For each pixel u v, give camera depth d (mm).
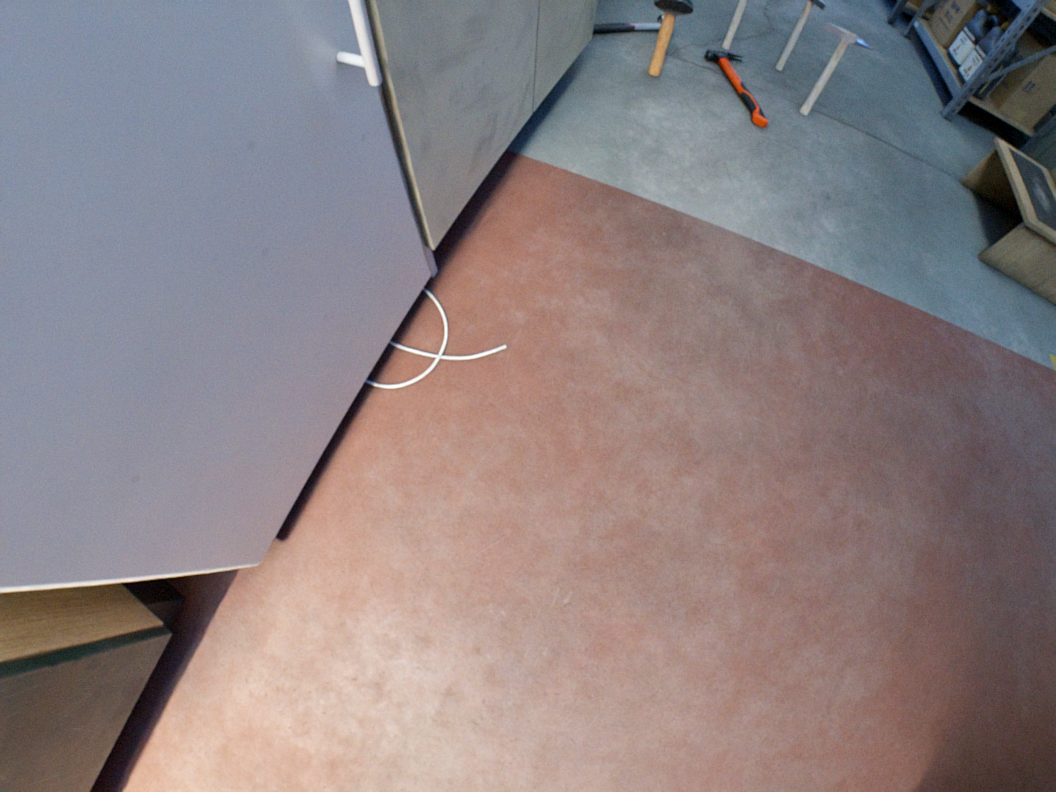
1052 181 944
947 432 686
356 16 290
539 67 832
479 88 623
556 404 676
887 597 515
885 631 483
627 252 858
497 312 757
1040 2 980
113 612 300
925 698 415
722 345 762
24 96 126
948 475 636
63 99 145
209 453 326
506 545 547
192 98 222
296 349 427
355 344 553
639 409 684
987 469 642
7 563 143
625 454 640
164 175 222
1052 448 667
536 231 864
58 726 186
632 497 603
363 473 578
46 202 152
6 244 136
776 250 902
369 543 523
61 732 188
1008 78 1267
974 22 1343
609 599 515
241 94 259
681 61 1305
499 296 775
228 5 218
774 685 446
